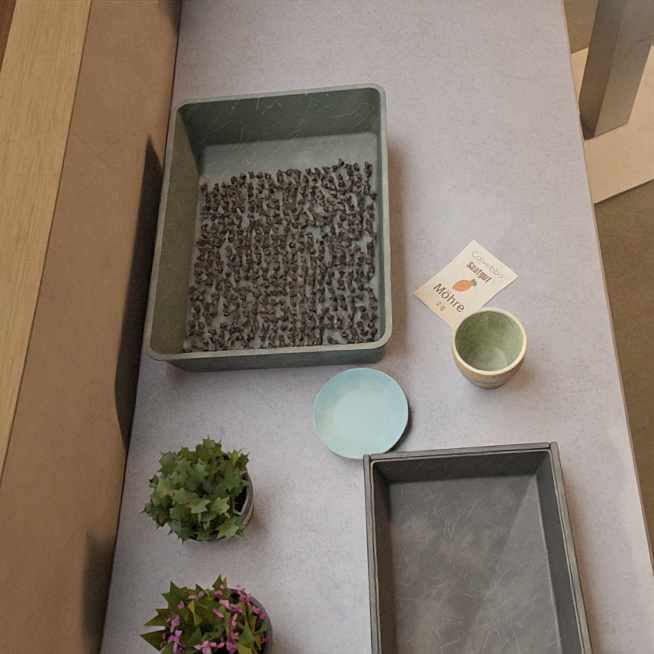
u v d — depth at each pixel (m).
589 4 2.328
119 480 0.989
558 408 0.962
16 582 0.755
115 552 0.959
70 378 0.877
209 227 1.143
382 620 0.836
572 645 0.818
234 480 0.856
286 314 1.056
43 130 0.858
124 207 1.054
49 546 0.816
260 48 1.286
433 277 1.061
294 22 1.301
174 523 0.863
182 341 1.061
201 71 1.282
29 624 0.775
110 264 0.999
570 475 0.925
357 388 1.003
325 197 1.138
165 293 1.030
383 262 0.991
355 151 1.167
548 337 1.003
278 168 1.172
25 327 0.796
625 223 2.003
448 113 1.179
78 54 0.956
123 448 1.006
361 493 0.949
